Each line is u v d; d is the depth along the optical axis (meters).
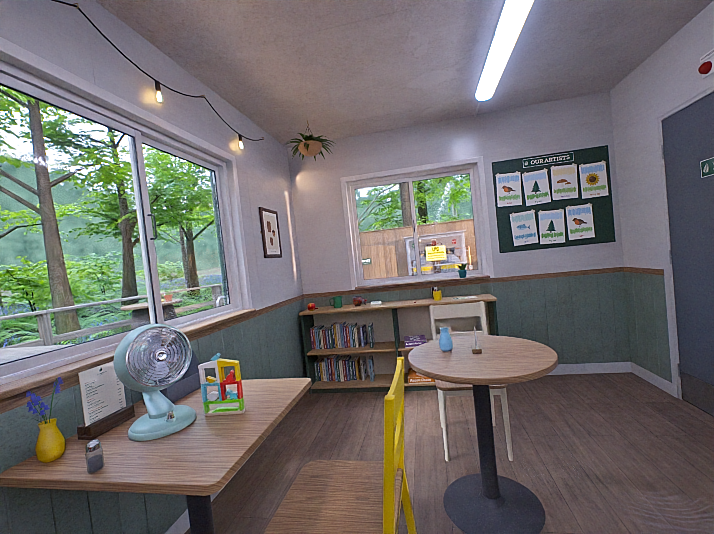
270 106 2.542
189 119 1.979
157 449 0.986
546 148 3.008
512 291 3.118
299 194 3.462
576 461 1.861
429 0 1.639
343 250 3.405
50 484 0.888
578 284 3.011
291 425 2.630
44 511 1.079
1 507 0.976
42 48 1.212
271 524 1.037
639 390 2.611
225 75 2.084
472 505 1.583
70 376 1.193
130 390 1.425
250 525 1.641
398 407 0.998
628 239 2.836
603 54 2.296
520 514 1.507
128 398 1.410
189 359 1.170
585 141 2.947
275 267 2.923
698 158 2.058
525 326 3.113
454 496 1.664
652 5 1.845
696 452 1.833
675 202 2.277
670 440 1.959
